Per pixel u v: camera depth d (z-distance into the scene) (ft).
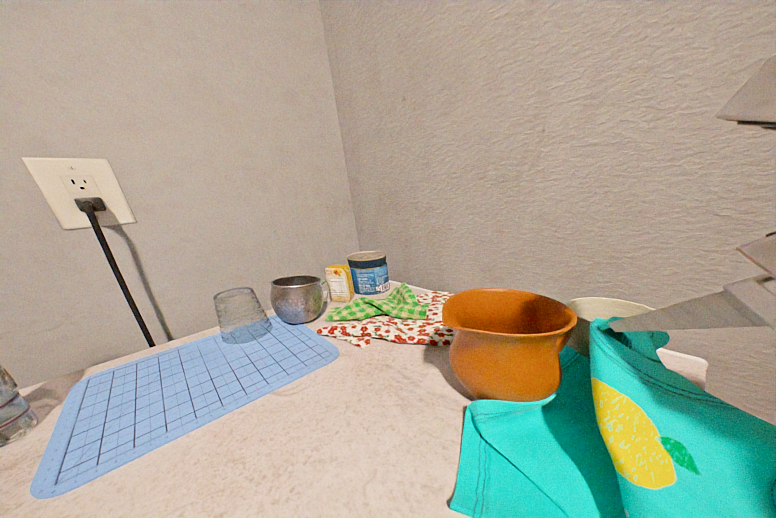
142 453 0.813
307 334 1.457
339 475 0.708
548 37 1.102
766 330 0.950
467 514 0.566
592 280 1.283
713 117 0.878
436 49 1.441
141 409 0.998
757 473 0.516
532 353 0.717
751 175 0.863
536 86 1.185
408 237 2.074
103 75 1.344
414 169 1.814
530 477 0.641
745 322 0.400
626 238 1.140
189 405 0.998
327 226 2.333
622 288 1.209
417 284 2.182
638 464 0.509
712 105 0.872
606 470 0.634
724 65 0.831
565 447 0.705
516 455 0.684
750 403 1.040
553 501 0.595
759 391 1.012
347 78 1.970
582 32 1.027
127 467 0.781
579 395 0.878
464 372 0.827
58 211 1.328
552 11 1.067
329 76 2.075
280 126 1.923
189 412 0.963
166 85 1.498
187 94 1.563
